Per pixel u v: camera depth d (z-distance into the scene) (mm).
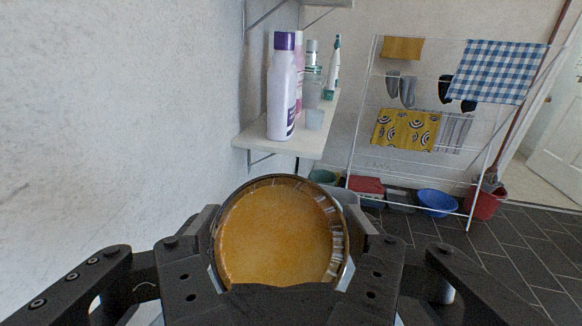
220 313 53
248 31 632
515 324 60
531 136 3076
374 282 66
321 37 1865
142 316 430
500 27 1598
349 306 56
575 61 2642
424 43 1733
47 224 259
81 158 282
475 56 1290
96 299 333
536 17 1536
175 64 408
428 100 1898
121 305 86
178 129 443
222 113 593
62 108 255
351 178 2106
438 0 1607
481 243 1696
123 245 91
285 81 589
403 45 1688
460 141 1738
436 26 1673
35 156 239
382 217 1878
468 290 72
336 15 1777
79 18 257
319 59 1941
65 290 69
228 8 542
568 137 2368
